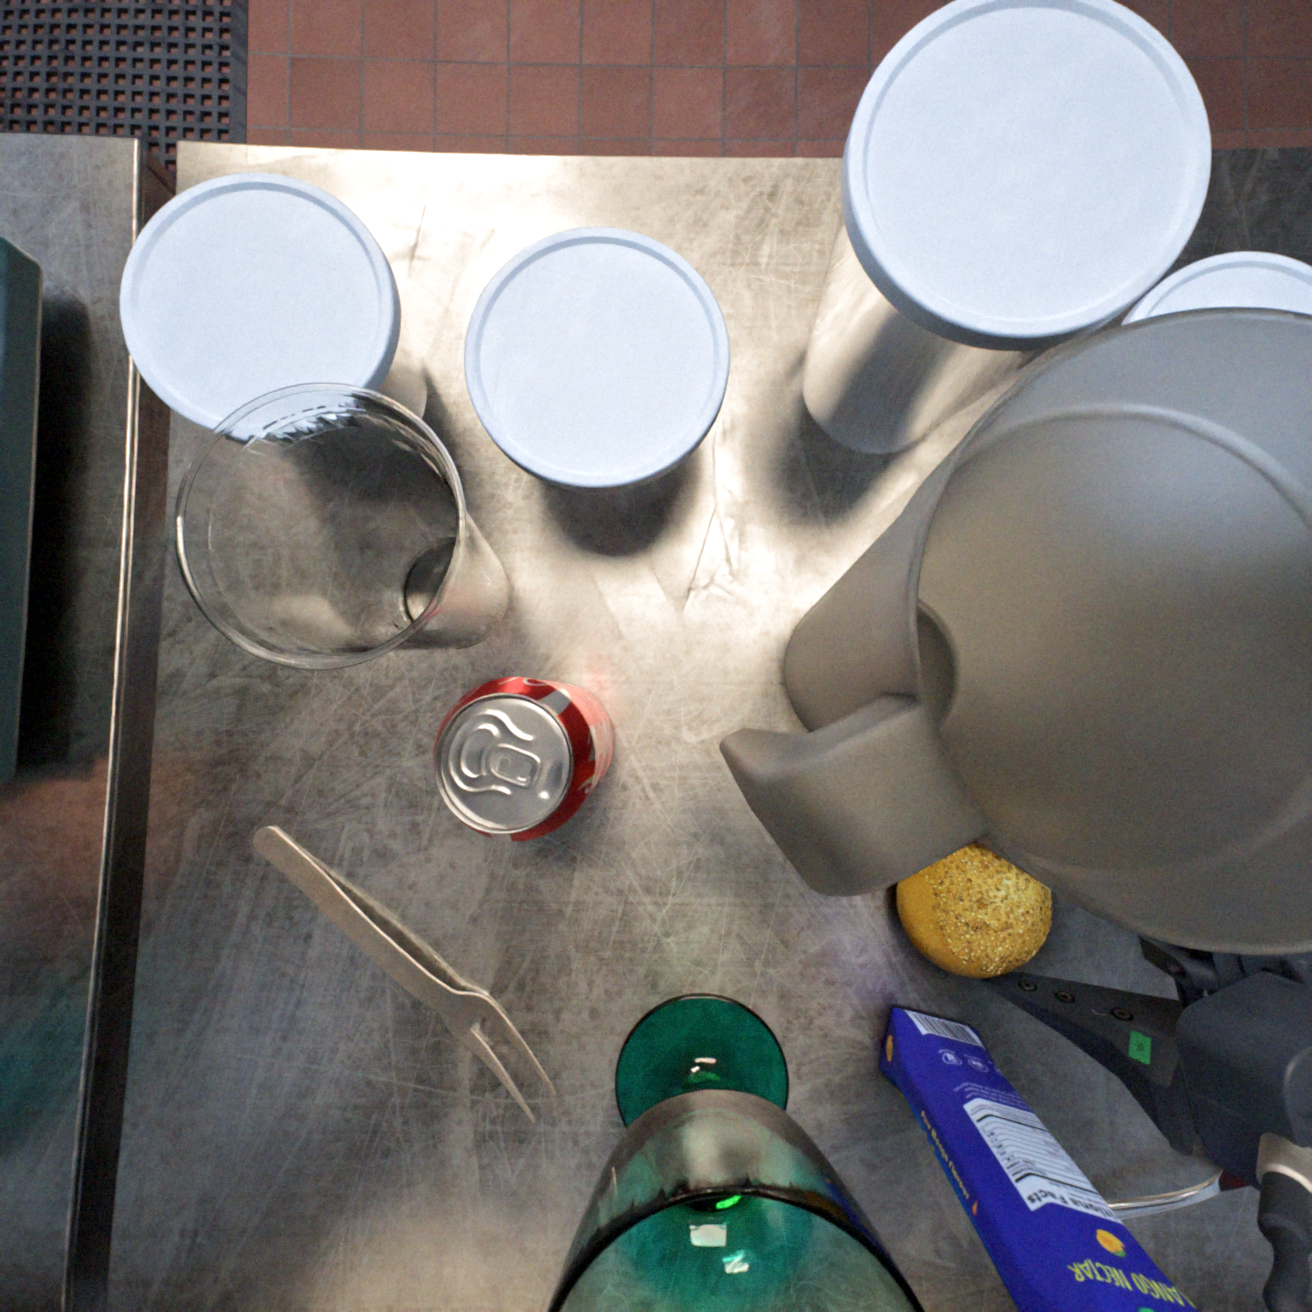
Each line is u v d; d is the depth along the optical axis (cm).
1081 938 33.2
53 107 129.9
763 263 35.2
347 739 33.7
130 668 34.7
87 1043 33.0
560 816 22.6
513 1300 32.2
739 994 33.0
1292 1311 13.1
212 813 33.5
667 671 33.9
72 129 129.0
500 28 131.2
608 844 33.4
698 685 33.9
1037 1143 24.0
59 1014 33.0
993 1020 32.9
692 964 33.1
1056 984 30.3
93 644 34.0
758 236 35.2
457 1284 32.3
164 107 129.2
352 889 33.3
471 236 35.3
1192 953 24.3
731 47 130.9
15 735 32.3
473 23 131.2
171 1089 32.8
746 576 34.2
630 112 130.2
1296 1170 15.5
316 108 130.3
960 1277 32.3
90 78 130.6
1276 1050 16.5
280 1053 32.9
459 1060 32.8
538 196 35.4
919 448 34.6
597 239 27.4
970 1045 30.1
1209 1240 32.4
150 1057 32.9
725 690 33.9
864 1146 32.6
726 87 130.5
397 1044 32.9
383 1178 32.5
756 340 34.9
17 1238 32.4
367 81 130.6
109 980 34.0
